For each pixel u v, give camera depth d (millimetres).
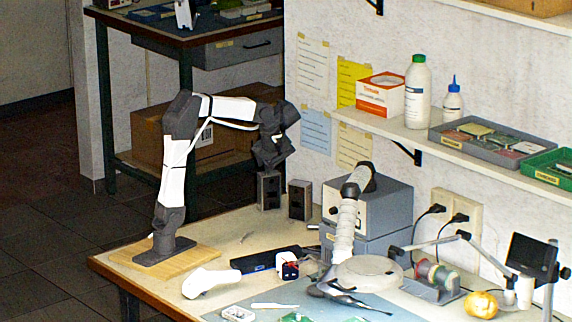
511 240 3243
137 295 3735
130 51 6273
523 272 3214
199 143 6079
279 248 3861
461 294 3579
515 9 3039
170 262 3823
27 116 7463
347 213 3370
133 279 3765
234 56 5695
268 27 5720
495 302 3435
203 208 6186
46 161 6819
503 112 3473
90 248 5835
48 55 7412
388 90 3562
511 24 3374
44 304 5365
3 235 5996
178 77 6479
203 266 3824
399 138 3468
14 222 6124
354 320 3399
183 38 5518
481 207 3613
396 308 3537
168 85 6458
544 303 3308
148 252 3867
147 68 6348
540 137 3390
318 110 4090
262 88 6476
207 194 6335
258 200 4167
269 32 5768
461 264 3746
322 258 3785
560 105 3309
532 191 3136
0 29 7190
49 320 5238
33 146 7022
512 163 3210
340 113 3644
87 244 5874
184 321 3566
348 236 3348
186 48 5500
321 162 4141
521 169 3191
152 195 6352
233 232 4029
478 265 3681
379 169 3930
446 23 3560
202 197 6306
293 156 4248
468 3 3124
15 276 5610
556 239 3254
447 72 3603
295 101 4170
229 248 3927
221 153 6177
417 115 3487
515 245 3234
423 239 3850
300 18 4048
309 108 4122
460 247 3732
